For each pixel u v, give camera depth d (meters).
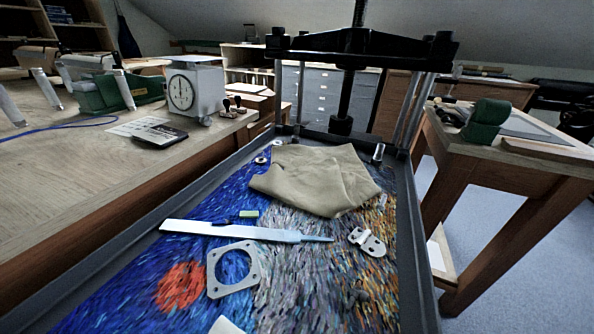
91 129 0.556
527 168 0.571
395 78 2.074
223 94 0.732
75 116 0.638
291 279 0.282
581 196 0.532
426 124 1.019
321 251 0.322
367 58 0.678
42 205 0.306
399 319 0.245
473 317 0.928
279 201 0.418
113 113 0.674
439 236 1.091
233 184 0.461
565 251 1.253
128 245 0.316
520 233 0.640
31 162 0.405
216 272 0.286
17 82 1.037
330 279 0.284
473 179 0.644
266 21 2.726
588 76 2.093
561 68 2.150
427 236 0.788
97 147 0.469
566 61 2.049
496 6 1.699
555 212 0.574
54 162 0.408
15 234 0.260
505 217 1.499
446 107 0.905
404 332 0.234
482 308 0.962
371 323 0.240
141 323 0.231
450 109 0.880
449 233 1.352
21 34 2.227
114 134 0.533
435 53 0.602
